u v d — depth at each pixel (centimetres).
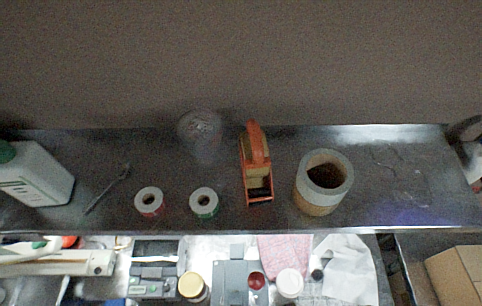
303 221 57.4
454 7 43.8
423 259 108.0
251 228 56.8
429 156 65.4
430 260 103.5
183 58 51.5
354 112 63.9
